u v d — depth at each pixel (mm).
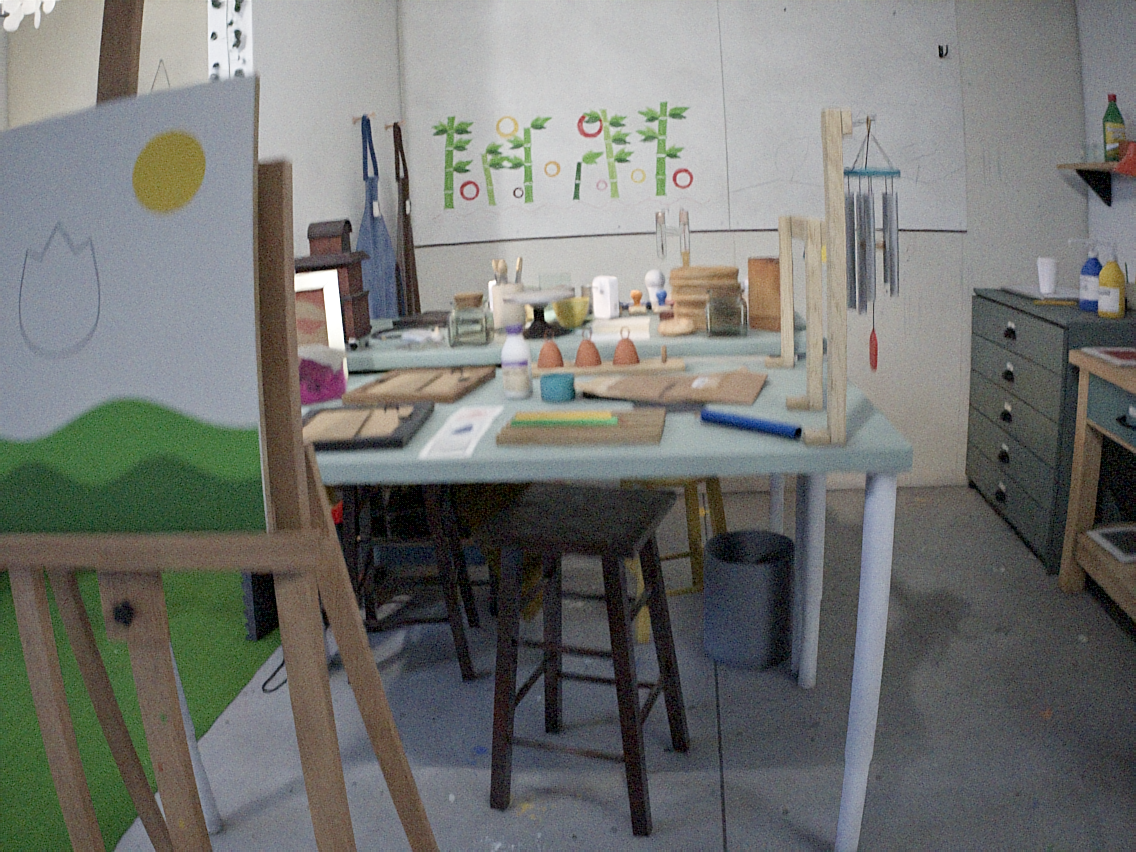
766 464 1316
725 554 2458
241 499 888
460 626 2293
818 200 3351
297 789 1840
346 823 987
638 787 1649
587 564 3058
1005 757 1775
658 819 1721
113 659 2412
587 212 3454
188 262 869
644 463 1334
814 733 1977
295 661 958
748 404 1605
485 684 2300
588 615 2675
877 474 1317
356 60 2872
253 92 851
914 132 3234
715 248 3450
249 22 2065
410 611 2751
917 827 1597
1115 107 2669
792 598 2302
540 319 2238
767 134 3302
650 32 3237
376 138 3120
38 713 984
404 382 1872
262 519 889
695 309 2187
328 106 2644
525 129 3387
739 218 3402
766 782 1813
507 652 1696
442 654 2470
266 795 1812
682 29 3222
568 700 2205
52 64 3465
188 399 881
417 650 2497
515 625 1694
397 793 1203
